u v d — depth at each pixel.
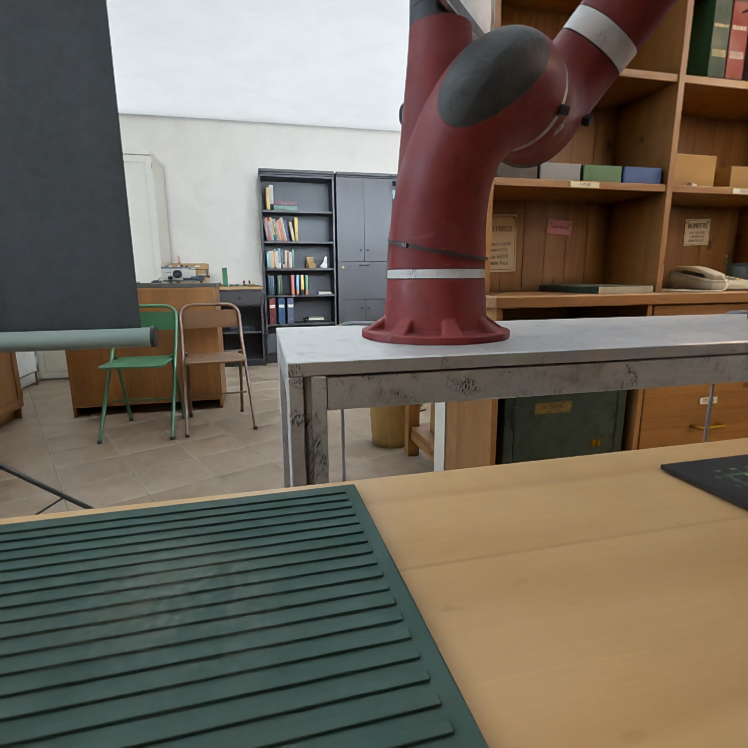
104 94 1.439
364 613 0.138
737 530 0.186
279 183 5.277
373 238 5.351
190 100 4.480
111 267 1.535
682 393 1.578
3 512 1.986
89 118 1.442
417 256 0.603
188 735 0.102
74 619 0.135
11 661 0.122
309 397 0.495
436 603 0.146
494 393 0.537
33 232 1.466
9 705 0.109
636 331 0.709
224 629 0.131
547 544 0.178
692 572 0.160
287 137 5.231
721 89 1.522
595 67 0.654
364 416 3.306
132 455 2.613
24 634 0.130
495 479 0.235
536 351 0.537
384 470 2.385
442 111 0.545
